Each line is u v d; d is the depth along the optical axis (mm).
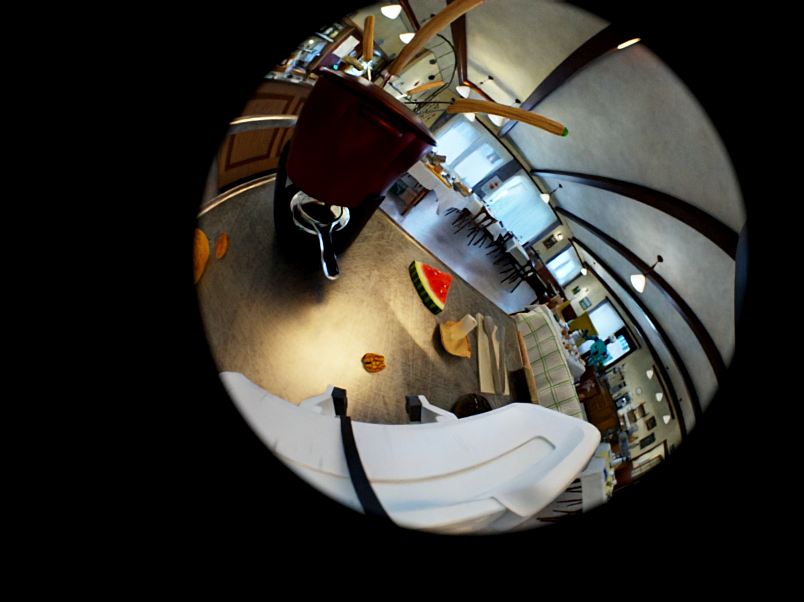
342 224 182
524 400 271
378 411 106
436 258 424
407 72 1592
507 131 3250
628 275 2716
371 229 295
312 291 135
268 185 97
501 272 4013
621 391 2360
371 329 179
